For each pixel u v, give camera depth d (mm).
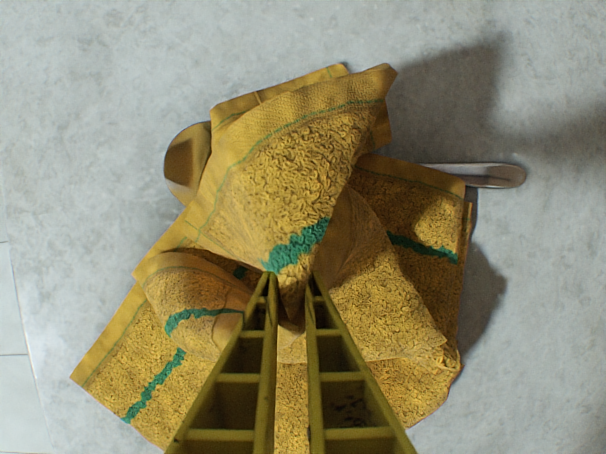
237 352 94
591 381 236
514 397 234
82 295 220
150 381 214
